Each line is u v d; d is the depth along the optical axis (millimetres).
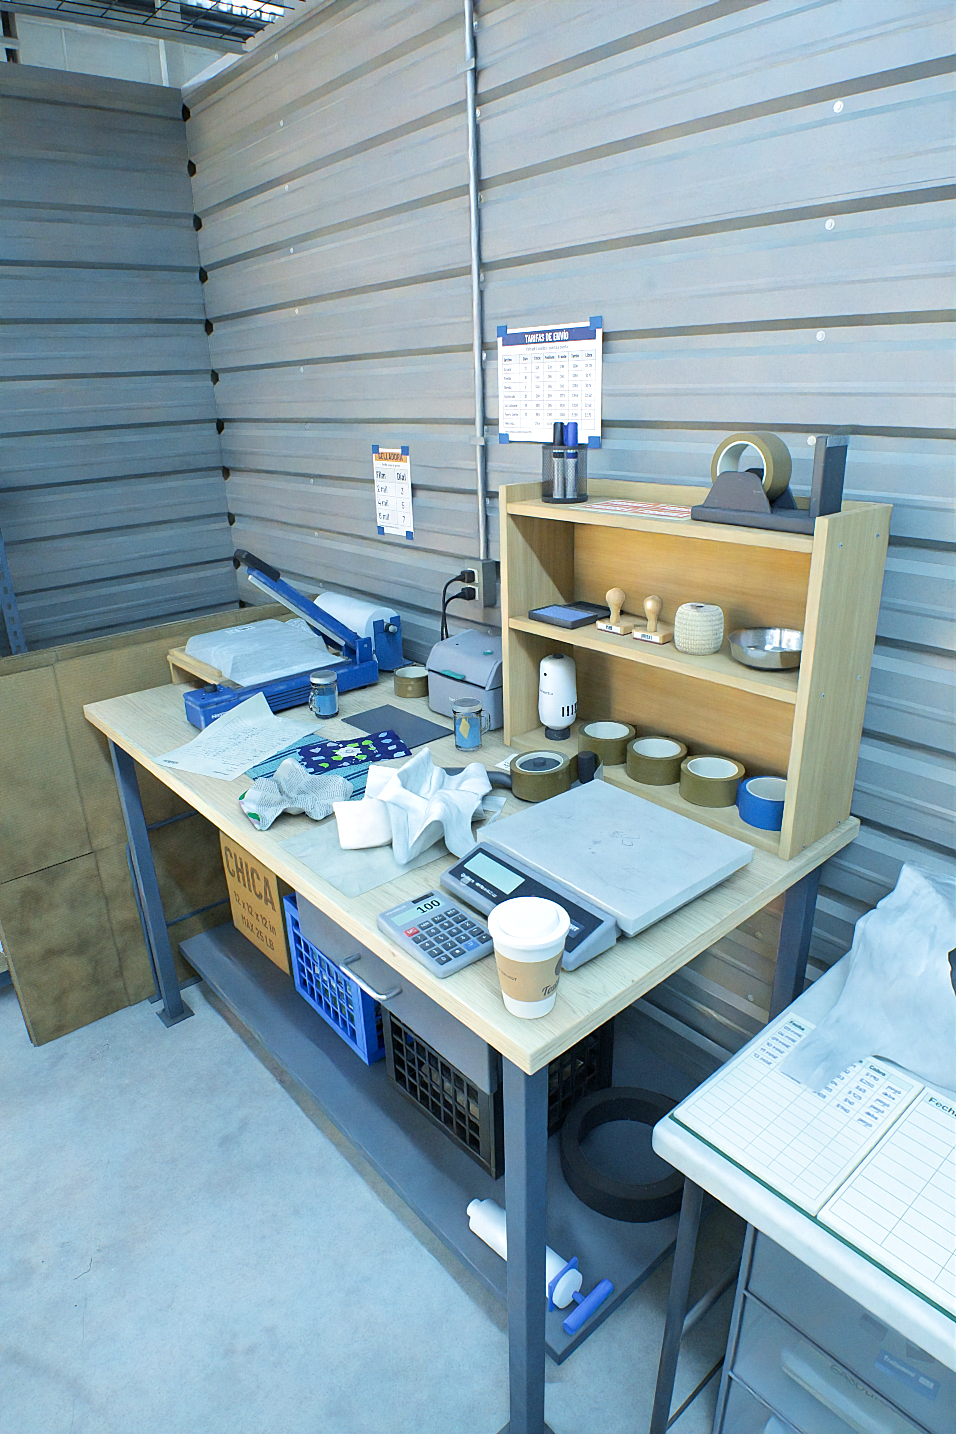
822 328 1227
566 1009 956
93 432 2508
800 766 1179
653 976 1024
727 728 1473
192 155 2437
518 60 1480
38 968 2089
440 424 1935
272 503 2591
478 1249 1404
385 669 2114
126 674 2042
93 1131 1894
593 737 1524
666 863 1127
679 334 1406
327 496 2347
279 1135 1881
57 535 2503
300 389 2310
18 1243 1625
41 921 2062
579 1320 1244
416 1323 1475
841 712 1225
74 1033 2199
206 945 2228
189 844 2284
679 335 1408
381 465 2111
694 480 1441
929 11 990
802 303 1220
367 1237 1639
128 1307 1504
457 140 1643
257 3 3888
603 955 1045
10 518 2401
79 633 2630
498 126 1556
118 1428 1308
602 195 1427
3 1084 2029
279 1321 1481
